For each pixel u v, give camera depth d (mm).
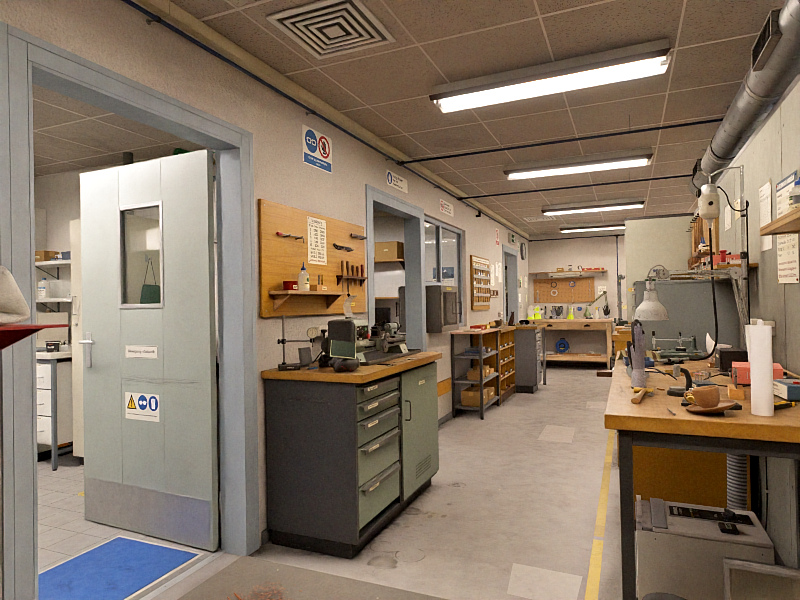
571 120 3780
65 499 3472
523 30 2517
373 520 2787
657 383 1991
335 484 2595
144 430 2893
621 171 5318
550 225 9028
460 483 3624
